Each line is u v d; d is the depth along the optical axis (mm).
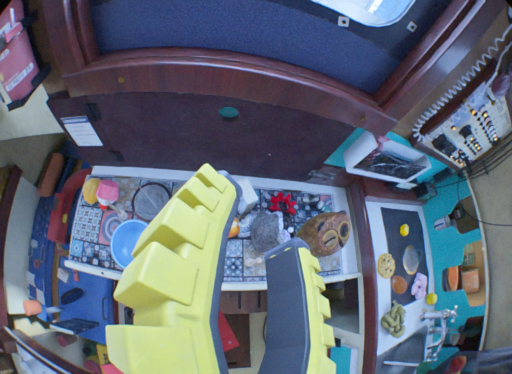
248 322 1105
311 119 347
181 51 229
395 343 415
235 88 272
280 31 223
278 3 177
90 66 181
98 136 338
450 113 258
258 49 255
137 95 263
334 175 556
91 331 469
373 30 194
